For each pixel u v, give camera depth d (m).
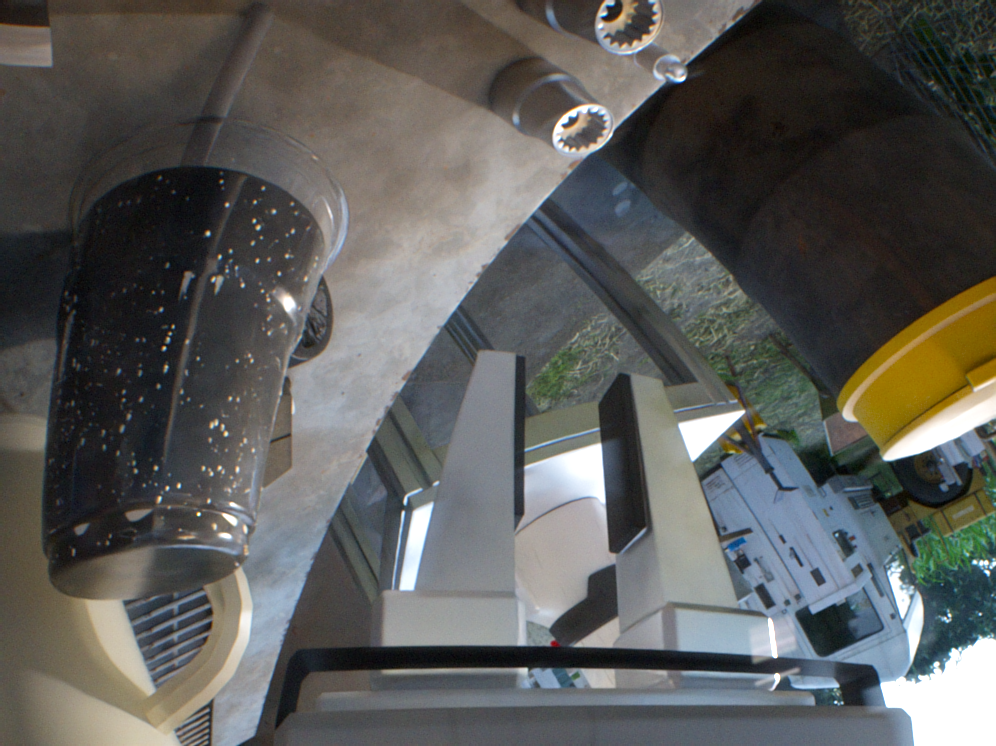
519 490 0.070
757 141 0.419
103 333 0.053
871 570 5.182
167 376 0.067
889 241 0.429
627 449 0.078
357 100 0.069
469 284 0.200
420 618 0.059
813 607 4.228
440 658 0.052
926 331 0.478
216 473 0.086
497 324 1.264
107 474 0.064
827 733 0.057
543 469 0.456
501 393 0.070
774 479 2.477
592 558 0.602
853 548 4.334
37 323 0.063
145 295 0.055
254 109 0.054
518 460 0.071
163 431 0.070
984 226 0.354
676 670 0.067
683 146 0.489
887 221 0.412
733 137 0.432
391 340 0.211
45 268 0.051
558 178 0.147
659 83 0.102
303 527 0.332
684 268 1.351
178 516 0.081
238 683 0.492
